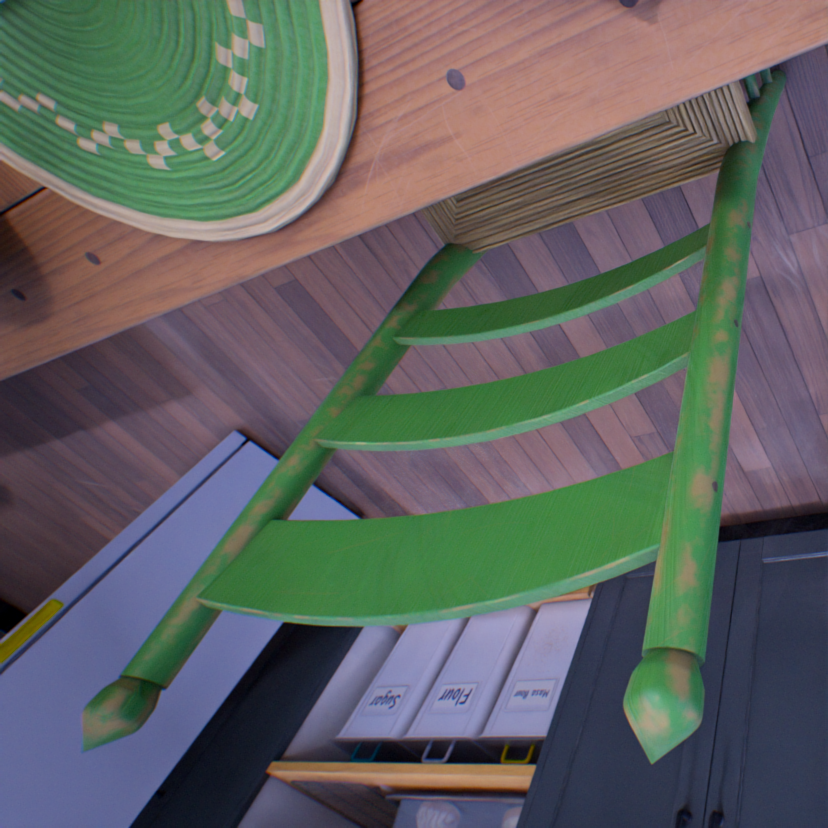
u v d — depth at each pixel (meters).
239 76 0.274
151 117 0.293
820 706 1.123
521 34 0.250
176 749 1.358
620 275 0.526
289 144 0.290
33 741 1.208
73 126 0.304
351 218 0.317
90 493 2.088
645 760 1.170
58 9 0.270
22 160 0.322
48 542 2.362
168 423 1.777
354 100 0.276
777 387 1.338
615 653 1.388
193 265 0.354
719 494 0.301
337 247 1.304
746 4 0.231
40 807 1.181
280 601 0.380
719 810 1.046
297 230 0.327
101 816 1.235
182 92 0.284
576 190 0.628
